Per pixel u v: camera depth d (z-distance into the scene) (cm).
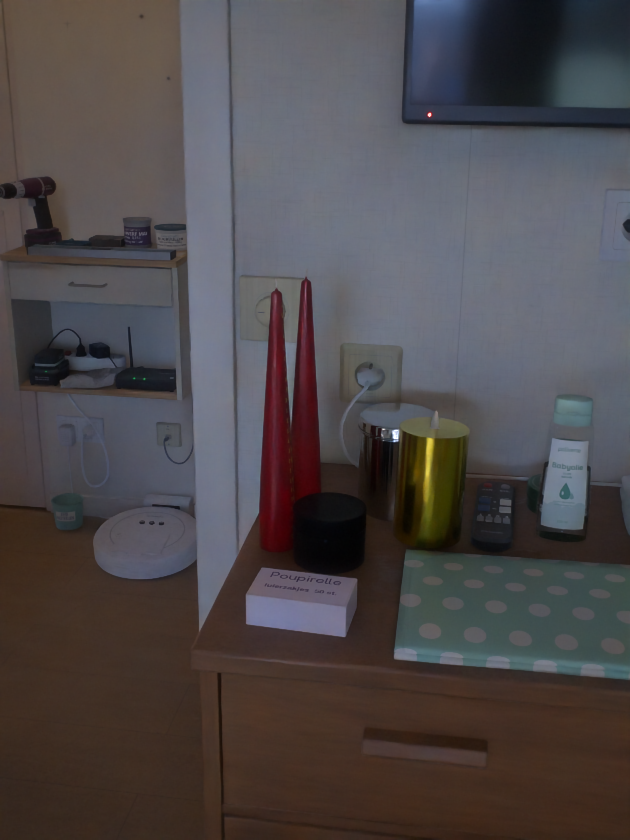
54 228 282.9
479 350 124.3
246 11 115.4
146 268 267.2
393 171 118.7
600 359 122.3
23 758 210.4
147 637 255.6
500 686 84.5
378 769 90.4
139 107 279.7
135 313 300.0
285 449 103.0
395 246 121.6
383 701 87.9
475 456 128.9
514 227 118.7
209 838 96.0
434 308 123.4
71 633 257.0
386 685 86.2
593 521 114.4
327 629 90.5
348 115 117.4
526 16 100.4
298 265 124.2
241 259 125.1
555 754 87.0
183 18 115.5
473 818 90.6
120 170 286.4
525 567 101.0
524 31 100.9
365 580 100.6
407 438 103.9
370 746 87.1
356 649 88.6
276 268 124.8
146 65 275.6
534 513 116.3
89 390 282.2
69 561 294.3
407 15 102.2
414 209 119.8
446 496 104.4
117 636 255.9
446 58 102.9
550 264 119.5
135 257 266.8
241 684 89.6
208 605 141.0
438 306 123.2
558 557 105.8
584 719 85.5
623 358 121.8
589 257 118.5
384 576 101.4
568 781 87.7
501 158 116.4
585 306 120.5
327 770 91.3
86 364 298.6
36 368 286.5
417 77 103.9
